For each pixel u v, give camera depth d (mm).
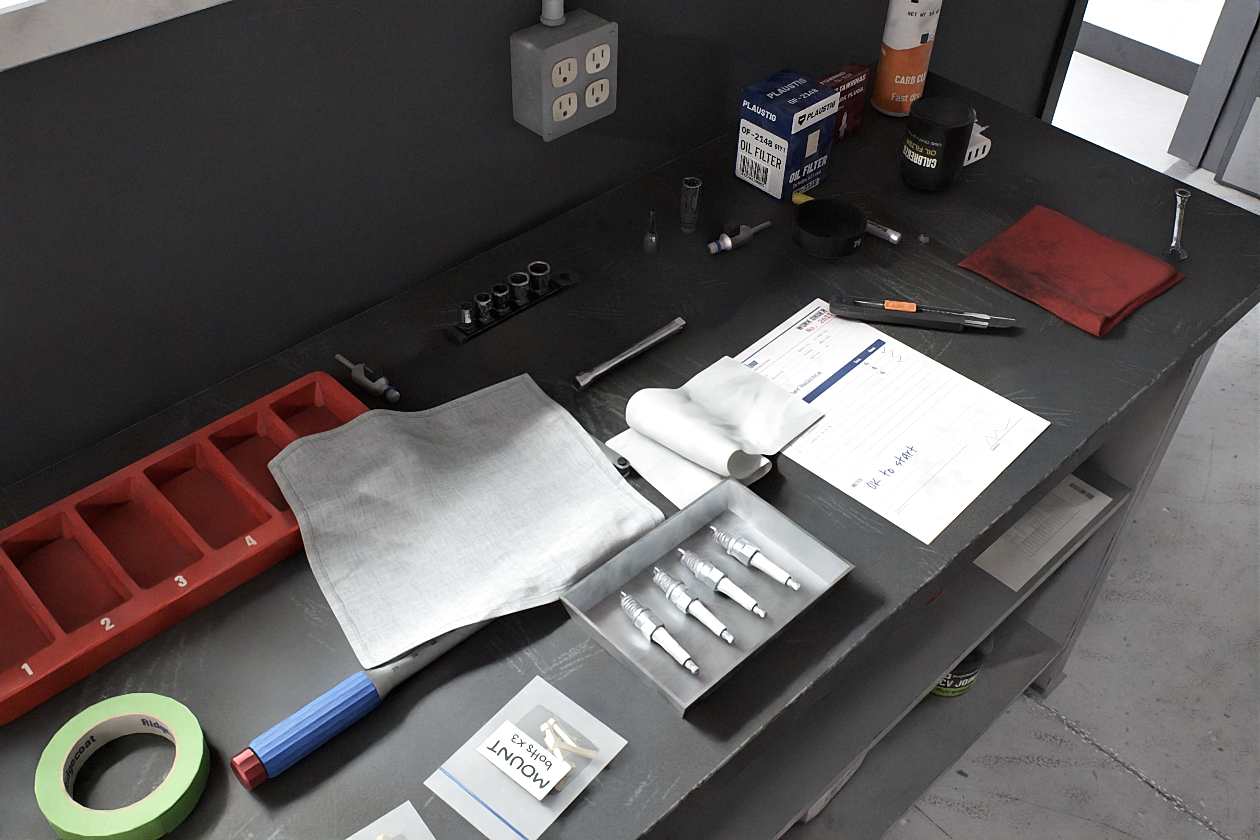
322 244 1196
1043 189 1465
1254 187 3127
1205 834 1821
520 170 1341
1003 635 1901
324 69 1091
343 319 1269
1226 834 1821
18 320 1008
